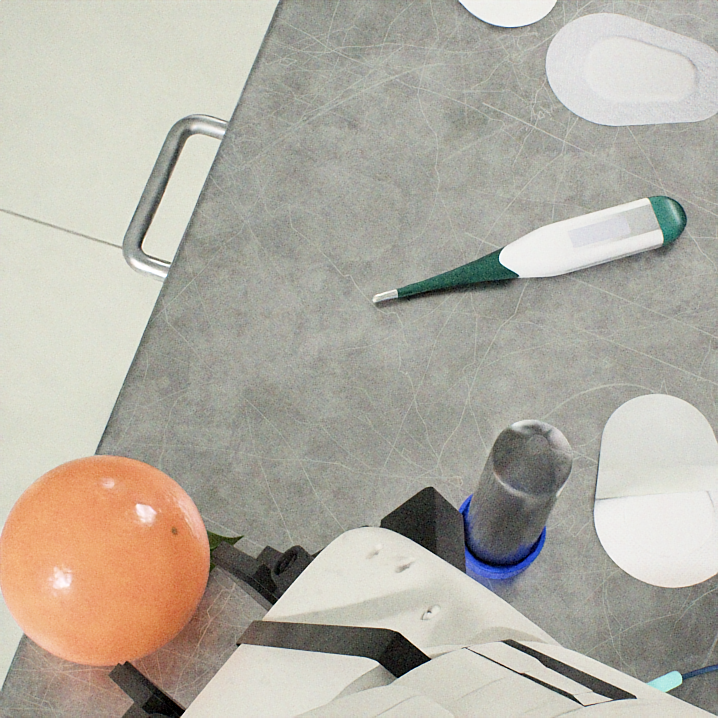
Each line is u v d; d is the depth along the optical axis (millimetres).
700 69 746
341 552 434
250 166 720
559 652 328
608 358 695
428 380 688
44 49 1719
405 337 695
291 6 749
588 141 731
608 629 655
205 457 673
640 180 725
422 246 710
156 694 471
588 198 721
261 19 1742
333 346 692
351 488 671
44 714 634
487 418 684
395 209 715
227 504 666
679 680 625
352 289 701
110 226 1651
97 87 1706
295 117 729
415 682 320
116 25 1732
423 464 676
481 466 676
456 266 707
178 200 1664
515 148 728
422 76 739
